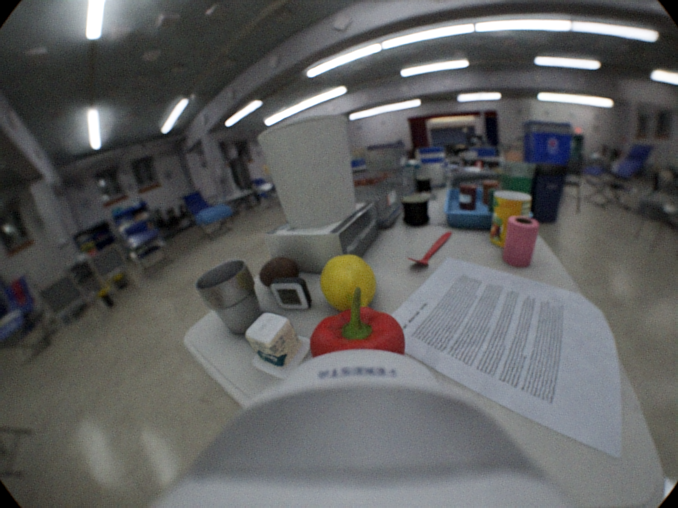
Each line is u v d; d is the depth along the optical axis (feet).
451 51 12.072
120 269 7.529
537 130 11.040
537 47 7.713
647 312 1.333
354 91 23.526
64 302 3.659
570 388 0.294
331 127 0.969
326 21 7.748
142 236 8.762
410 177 3.411
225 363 0.700
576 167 5.435
